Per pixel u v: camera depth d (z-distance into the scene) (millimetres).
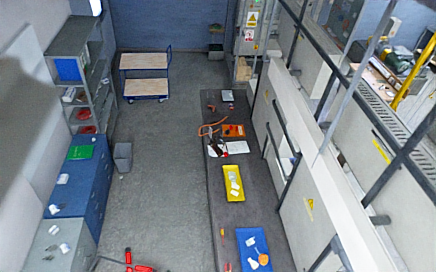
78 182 3275
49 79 3306
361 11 5308
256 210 3086
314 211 2264
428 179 1341
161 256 3485
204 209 4000
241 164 3556
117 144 4372
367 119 1742
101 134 3868
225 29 7050
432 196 1179
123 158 4140
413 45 7852
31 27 2915
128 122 5240
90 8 5040
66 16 3947
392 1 1219
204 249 3580
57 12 3653
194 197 4135
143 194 4122
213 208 3073
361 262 1453
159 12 6624
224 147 3750
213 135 3913
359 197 1955
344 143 1988
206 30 7024
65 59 3371
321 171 1850
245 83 6386
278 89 2626
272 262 2684
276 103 2972
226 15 6813
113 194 4092
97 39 5451
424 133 1222
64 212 2988
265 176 3438
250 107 4420
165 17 6715
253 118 4082
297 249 2605
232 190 3254
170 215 3900
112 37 6701
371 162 1711
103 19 5912
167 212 3931
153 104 5676
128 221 3799
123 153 4508
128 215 3863
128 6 6470
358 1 5247
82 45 3450
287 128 2726
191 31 7007
